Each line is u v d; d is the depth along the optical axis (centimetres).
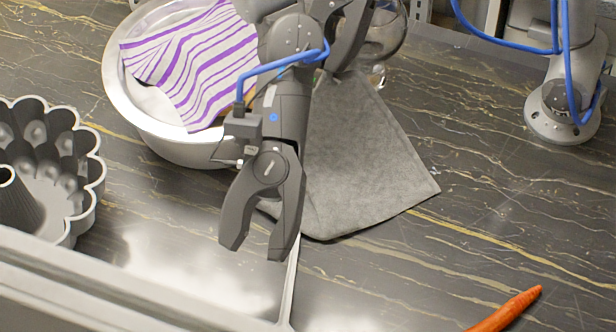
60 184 145.6
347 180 143.7
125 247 140.1
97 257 139.2
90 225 133.9
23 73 157.7
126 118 138.0
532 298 133.7
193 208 143.5
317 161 144.5
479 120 151.9
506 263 138.2
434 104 153.7
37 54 159.9
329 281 136.8
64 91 155.6
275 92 119.9
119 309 68.4
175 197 144.6
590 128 149.2
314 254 139.2
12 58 159.4
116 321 67.9
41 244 71.3
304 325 133.2
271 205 140.3
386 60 158.6
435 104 153.7
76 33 162.3
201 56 138.9
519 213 142.7
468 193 144.6
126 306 69.5
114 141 150.2
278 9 122.2
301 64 119.1
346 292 135.9
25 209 137.7
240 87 109.3
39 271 71.1
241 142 111.1
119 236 141.0
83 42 161.2
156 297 68.9
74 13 164.7
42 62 158.9
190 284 136.7
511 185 145.3
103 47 160.6
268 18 121.2
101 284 69.6
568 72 125.4
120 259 139.0
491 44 160.7
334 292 135.9
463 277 137.0
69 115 141.1
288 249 120.1
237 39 140.0
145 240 140.7
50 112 140.3
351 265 138.2
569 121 148.1
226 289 136.3
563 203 143.5
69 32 162.4
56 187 145.4
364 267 138.0
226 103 136.1
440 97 154.4
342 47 130.0
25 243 71.3
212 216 142.8
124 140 150.3
